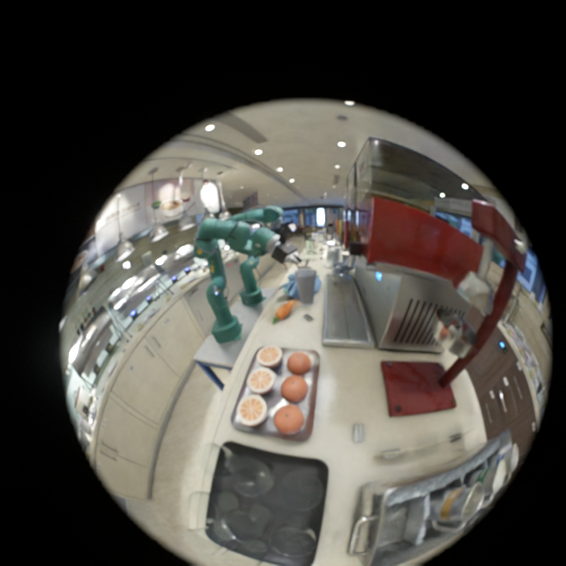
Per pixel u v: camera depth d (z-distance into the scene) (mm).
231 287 2227
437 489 125
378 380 382
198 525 96
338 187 3686
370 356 442
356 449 266
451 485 117
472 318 1026
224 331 646
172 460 756
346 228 287
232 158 813
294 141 724
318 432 301
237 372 421
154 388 911
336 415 327
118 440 320
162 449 799
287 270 693
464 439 204
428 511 81
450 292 258
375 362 425
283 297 715
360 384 379
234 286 2310
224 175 1323
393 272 270
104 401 304
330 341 462
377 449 259
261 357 407
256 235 430
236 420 313
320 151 1075
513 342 401
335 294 669
